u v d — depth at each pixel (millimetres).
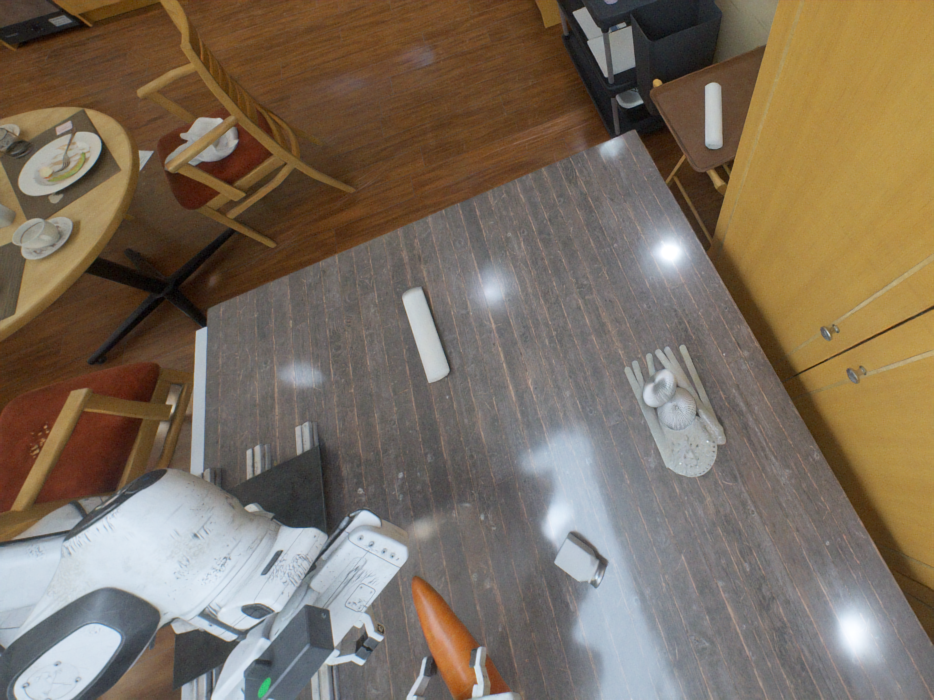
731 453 934
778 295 1040
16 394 1919
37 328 2058
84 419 1386
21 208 1492
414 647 817
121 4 3121
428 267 1176
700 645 796
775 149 798
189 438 1794
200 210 1829
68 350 1999
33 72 2914
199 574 410
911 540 871
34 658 353
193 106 2681
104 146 1601
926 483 742
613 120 2245
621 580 845
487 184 2291
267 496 914
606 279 1132
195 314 1991
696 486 910
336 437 993
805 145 704
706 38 1573
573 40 2538
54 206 1488
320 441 991
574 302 1108
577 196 1253
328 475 958
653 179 1265
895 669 767
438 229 1229
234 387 1058
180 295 2030
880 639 786
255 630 468
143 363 1490
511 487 928
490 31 2845
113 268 1833
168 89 2764
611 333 1066
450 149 2413
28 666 353
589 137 2397
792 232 856
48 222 1393
